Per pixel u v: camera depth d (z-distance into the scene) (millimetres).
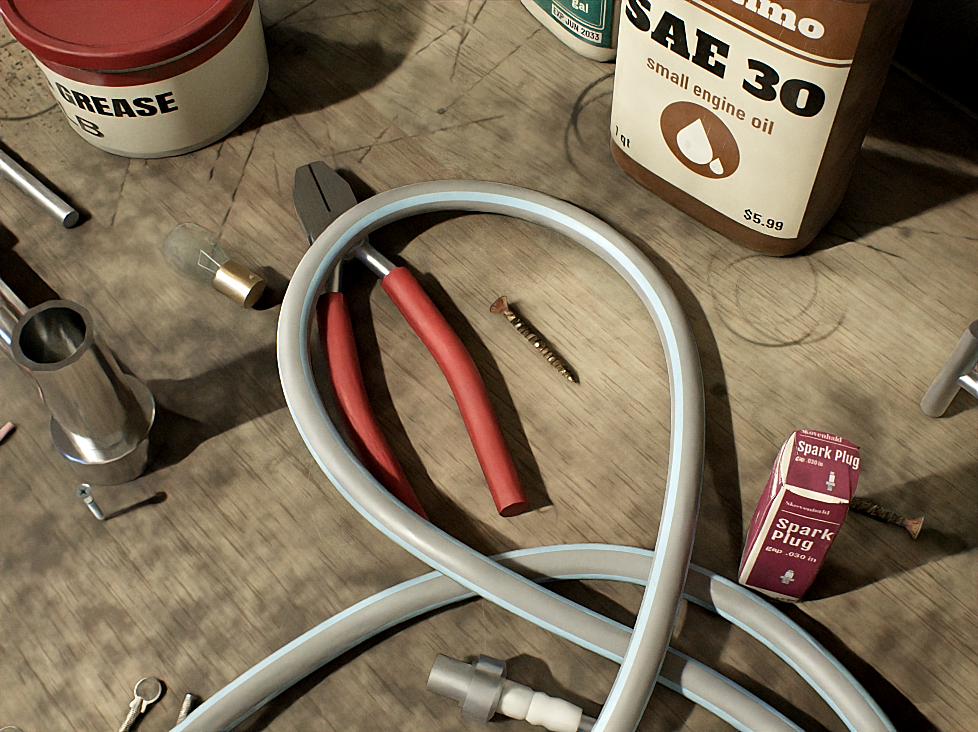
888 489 483
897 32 448
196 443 499
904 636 453
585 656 451
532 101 590
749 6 434
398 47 610
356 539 477
